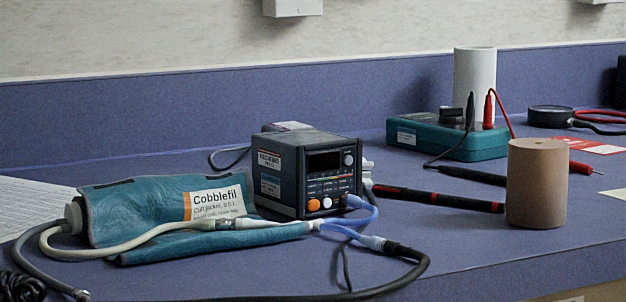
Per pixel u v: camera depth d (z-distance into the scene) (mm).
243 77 1352
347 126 1445
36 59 1240
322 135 1044
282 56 1404
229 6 1353
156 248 866
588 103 1665
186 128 1324
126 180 969
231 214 989
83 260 881
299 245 923
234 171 1013
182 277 837
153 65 1315
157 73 1298
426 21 1512
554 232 964
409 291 834
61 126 1243
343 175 1018
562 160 965
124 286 815
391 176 1190
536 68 1598
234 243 901
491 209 1032
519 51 1576
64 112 1242
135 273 847
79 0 1254
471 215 1023
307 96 1405
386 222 998
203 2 1334
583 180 1170
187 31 1330
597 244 931
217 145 1350
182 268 859
